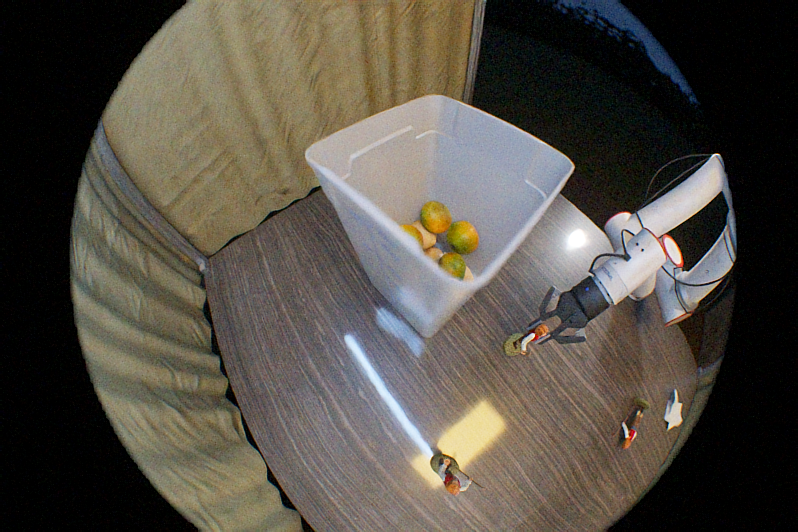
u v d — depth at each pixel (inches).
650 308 21.01
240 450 13.56
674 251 15.94
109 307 7.71
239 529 6.07
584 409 16.50
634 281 11.23
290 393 18.53
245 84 16.38
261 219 29.18
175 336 15.27
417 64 25.98
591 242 26.59
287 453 15.58
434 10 20.01
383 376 19.55
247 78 15.96
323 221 28.84
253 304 23.09
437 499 13.70
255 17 11.59
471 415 17.53
